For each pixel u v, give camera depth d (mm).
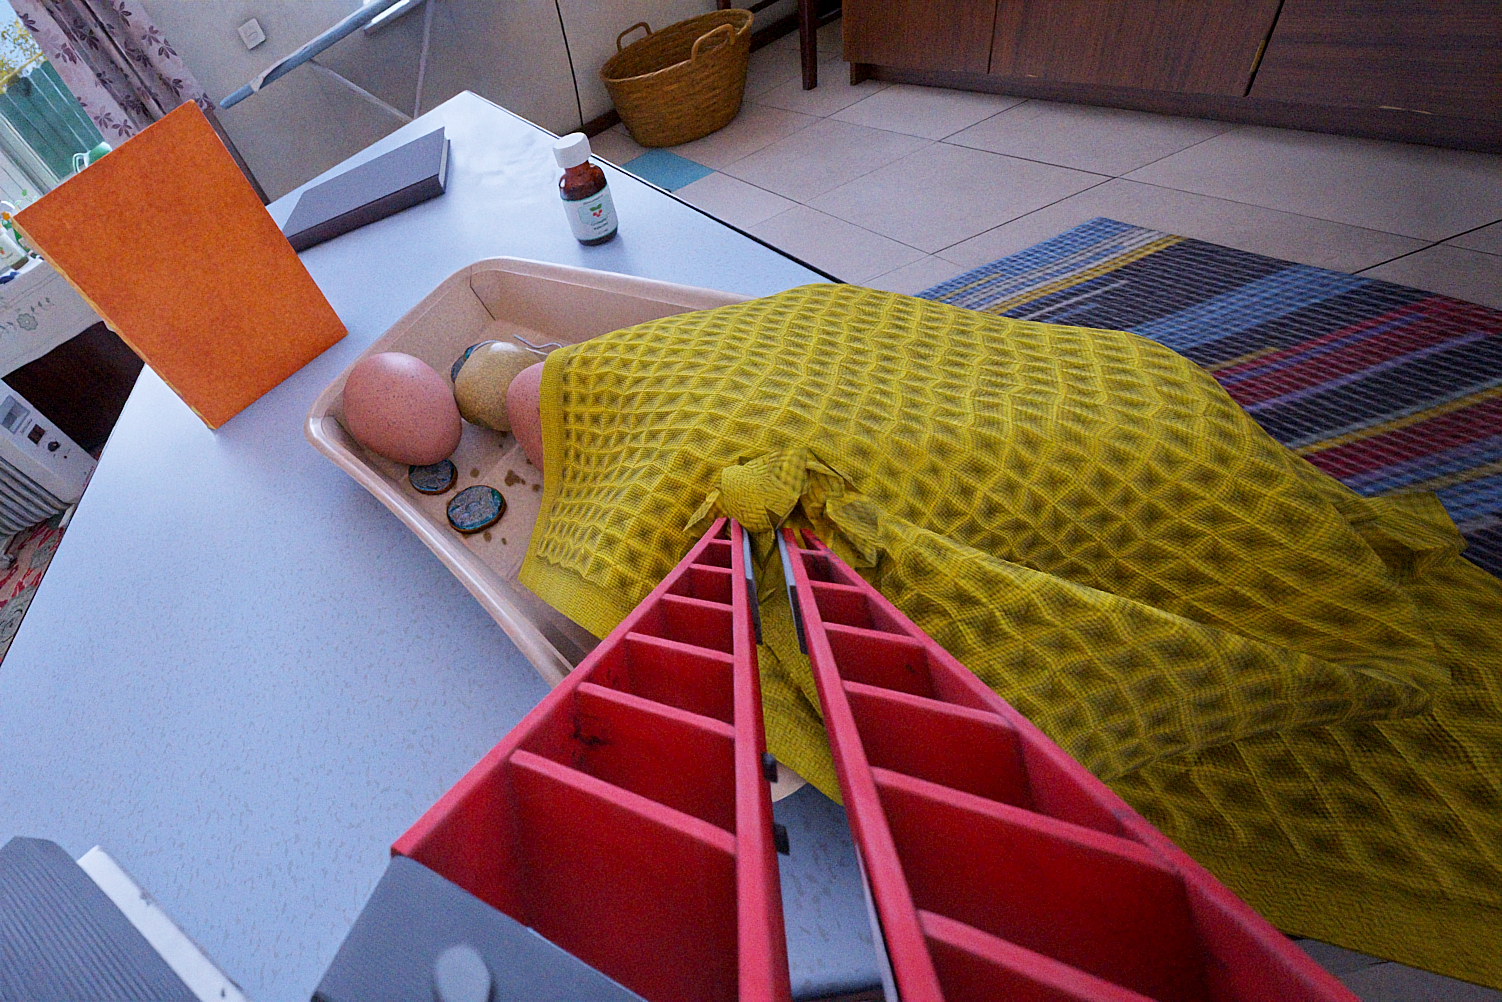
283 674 234
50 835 231
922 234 1003
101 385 1885
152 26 1694
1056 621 96
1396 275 639
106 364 1838
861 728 62
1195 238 774
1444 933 89
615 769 65
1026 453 121
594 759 66
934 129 1190
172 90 1800
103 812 227
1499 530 477
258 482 347
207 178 354
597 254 351
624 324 263
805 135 1401
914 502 119
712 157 1537
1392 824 97
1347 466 546
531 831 56
